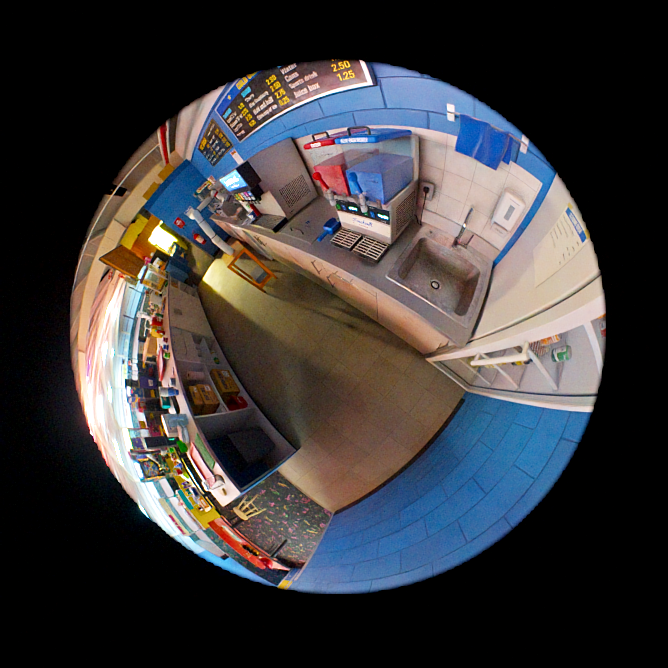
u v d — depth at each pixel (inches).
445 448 32.66
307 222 39.96
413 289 27.17
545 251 5.45
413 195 22.84
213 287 107.36
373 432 51.91
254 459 39.81
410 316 33.18
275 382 68.27
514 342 10.90
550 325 4.90
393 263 29.72
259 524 41.63
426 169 17.19
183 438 26.84
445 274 33.65
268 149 20.27
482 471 13.67
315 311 72.10
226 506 50.28
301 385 64.66
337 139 10.45
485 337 17.72
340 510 40.19
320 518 40.86
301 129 17.72
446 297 32.30
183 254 166.39
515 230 12.74
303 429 59.02
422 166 17.07
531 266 8.93
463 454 23.71
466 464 19.81
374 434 51.56
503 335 12.85
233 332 84.50
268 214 45.87
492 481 9.10
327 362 64.41
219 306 96.46
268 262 91.66
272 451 54.69
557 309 3.95
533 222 7.12
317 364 65.30
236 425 56.01
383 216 23.19
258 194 30.16
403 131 8.72
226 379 64.98
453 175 14.47
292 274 82.33
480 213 17.16
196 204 73.36
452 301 31.63
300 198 40.11
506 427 16.52
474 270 25.51
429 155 13.66
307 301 74.74
